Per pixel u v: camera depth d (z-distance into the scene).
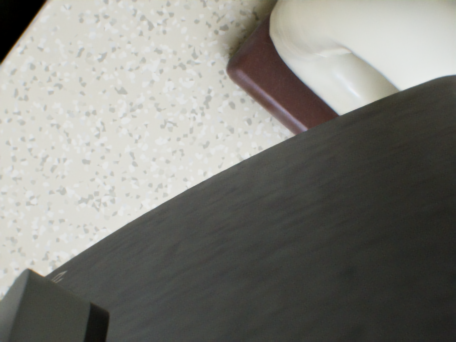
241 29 0.426
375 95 0.400
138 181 0.426
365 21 0.278
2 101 0.421
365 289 0.091
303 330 0.089
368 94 0.400
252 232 0.124
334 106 0.408
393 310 0.084
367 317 0.085
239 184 0.151
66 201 0.424
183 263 0.127
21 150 0.422
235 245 0.123
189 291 0.115
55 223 0.424
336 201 0.120
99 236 0.426
